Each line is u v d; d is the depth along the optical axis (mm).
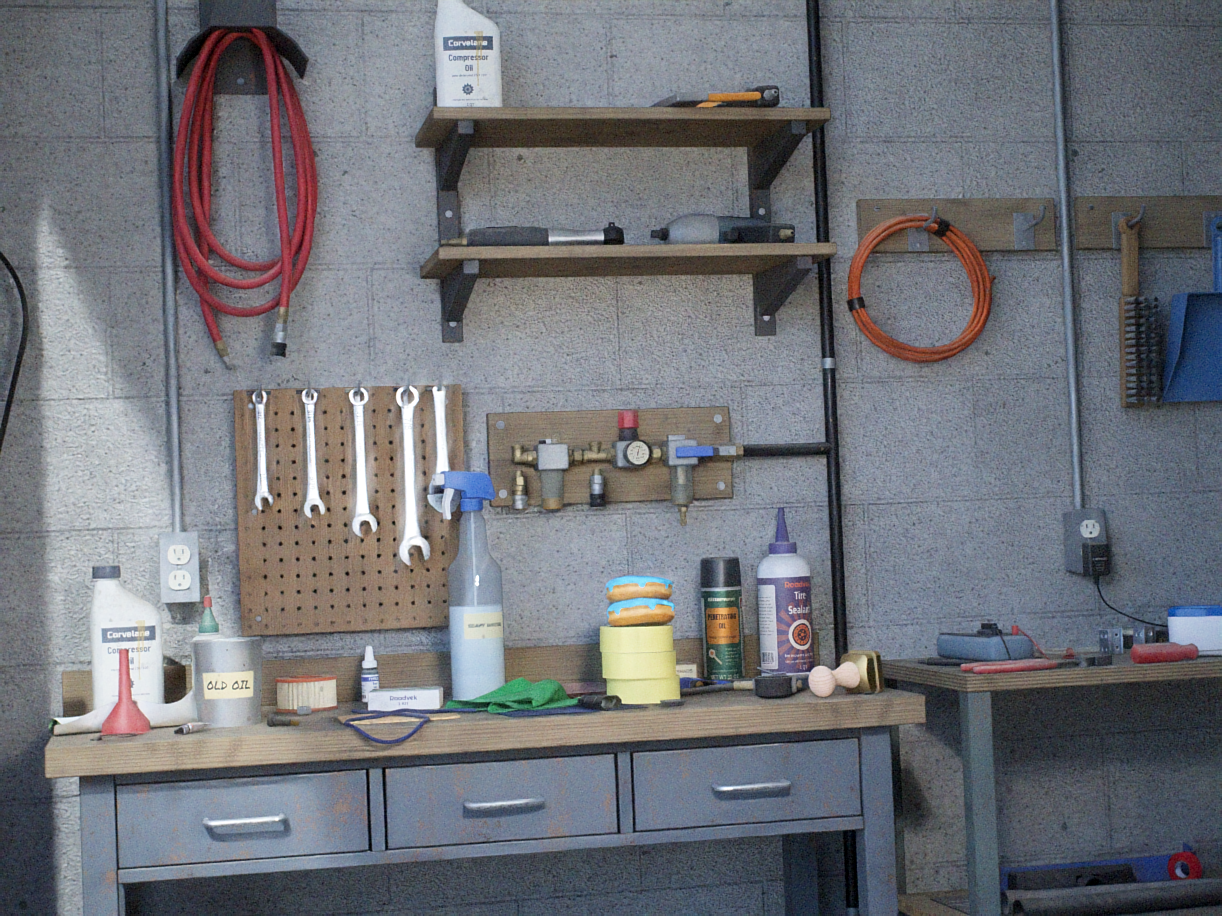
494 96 3238
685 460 3330
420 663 3257
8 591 3170
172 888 3202
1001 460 3517
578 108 3131
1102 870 3305
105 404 3213
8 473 3178
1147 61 3604
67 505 3194
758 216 3424
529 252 3106
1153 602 3564
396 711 2880
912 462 3484
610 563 3368
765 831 2912
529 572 3340
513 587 3333
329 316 3290
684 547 3395
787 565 3264
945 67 3526
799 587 3266
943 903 3261
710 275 3423
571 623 3350
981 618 3499
